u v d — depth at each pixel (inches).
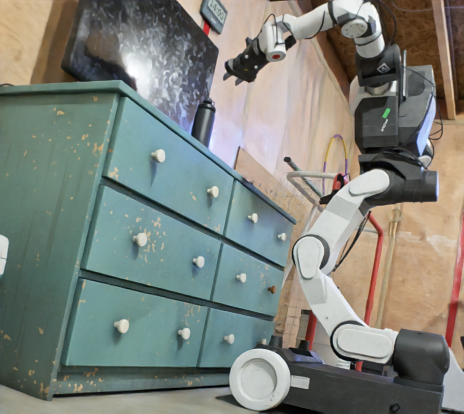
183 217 66.95
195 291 70.73
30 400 48.22
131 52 68.90
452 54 160.92
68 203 52.54
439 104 192.39
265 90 130.59
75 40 60.05
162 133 59.43
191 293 69.85
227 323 80.68
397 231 191.44
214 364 78.54
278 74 135.79
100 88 52.85
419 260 185.44
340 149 193.39
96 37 62.73
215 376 82.09
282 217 95.20
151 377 66.03
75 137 53.77
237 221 79.23
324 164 174.72
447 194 185.68
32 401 48.00
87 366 54.16
